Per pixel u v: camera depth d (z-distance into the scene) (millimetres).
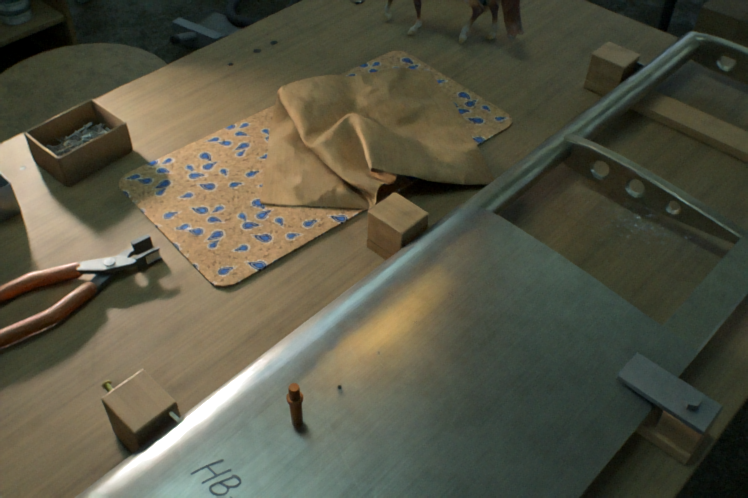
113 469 574
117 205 839
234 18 2651
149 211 828
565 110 964
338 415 594
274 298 746
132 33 2639
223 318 729
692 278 767
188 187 856
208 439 579
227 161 888
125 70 1388
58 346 705
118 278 764
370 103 950
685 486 1480
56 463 623
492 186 790
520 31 1016
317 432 584
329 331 652
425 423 593
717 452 1531
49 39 2543
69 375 683
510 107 968
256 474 559
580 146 835
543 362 637
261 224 815
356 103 959
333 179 847
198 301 743
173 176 869
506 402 610
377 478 562
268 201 837
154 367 689
